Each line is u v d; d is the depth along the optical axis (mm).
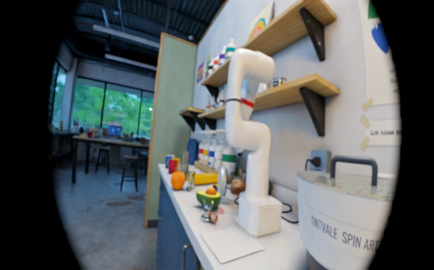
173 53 2562
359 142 552
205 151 1483
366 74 539
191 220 531
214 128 1738
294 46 878
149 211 2350
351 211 205
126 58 5197
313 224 268
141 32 5328
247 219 503
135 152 6030
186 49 2669
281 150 908
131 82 7011
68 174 3828
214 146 1371
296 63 859
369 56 527
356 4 568
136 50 6626
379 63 492
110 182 4063
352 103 586
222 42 1801
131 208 2856
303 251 409
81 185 3359
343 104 619
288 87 654
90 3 3222
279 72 972
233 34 1572
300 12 652
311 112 654
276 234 497
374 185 202
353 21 585
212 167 1348
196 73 2672
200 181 975
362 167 534
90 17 4463
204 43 2419
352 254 198
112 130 6447
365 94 542
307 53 797
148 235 2147
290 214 672
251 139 527
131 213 2669
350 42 599
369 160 213
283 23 752
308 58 790
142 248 1852
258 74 560
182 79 2631
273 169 950
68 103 5500
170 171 1172
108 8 3479
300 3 623
